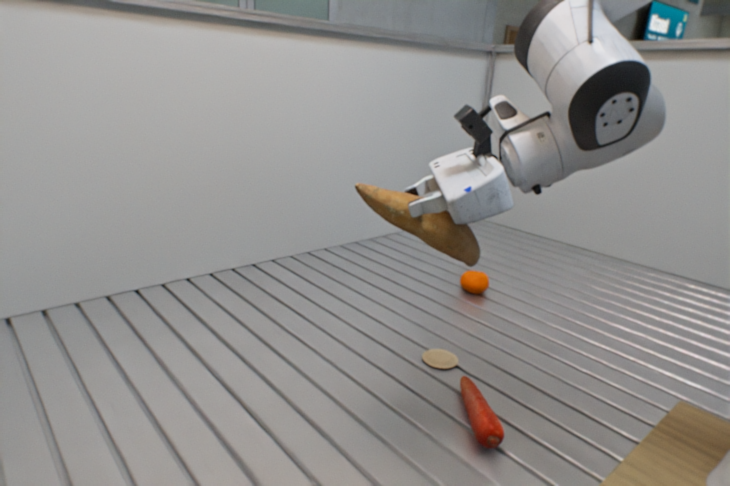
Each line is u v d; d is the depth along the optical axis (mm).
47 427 684
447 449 669
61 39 879
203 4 999
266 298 1079
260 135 1183
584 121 530
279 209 1277
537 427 716
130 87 971
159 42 983
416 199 630
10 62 843
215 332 936
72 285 1002
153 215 1068
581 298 1169
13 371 783
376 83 1373
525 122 601
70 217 965
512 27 2586
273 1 1240
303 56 1201
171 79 1016
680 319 1088
